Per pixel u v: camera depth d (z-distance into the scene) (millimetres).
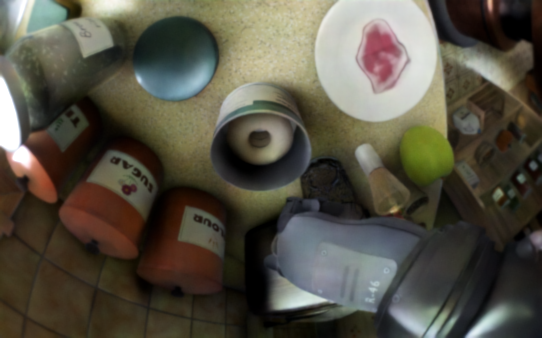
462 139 1095
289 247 106
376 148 304
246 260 394
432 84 219
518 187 509
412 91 218
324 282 87
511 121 652
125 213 201
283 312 306
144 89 218
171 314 319
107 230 177
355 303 77
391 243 70
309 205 154
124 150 242
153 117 248
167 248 253
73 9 103
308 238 97
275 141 225
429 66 186
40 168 124
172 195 327
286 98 214
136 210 222
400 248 67
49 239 181
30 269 125
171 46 175
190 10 160
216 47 189
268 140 246
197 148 290
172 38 169
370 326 846
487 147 742
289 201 153
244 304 512
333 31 173
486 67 831
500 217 641
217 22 174
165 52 179
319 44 180
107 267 259
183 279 246
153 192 270
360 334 845
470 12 190
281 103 192
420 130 242
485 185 815
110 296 234
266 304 304
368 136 288
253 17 173
